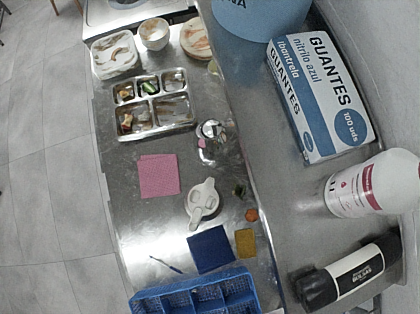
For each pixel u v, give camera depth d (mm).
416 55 287
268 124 494
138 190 1092
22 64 2192
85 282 1839
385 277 440
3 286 1785
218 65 520
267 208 468
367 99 472
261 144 488
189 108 1122
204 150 994
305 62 448
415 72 306
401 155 277
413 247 388
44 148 2028
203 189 861
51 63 2177
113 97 1115
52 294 1806
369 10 355
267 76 512
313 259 451
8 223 1906
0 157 2014
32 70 2171
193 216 849
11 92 2134
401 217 430
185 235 1061
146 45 1134
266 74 513
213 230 1047
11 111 2095
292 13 434
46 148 2028
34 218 1922
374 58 405
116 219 1070
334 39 492
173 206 1081
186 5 1260
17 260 1846
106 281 1846
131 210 1077
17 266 1836
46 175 1987
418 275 363
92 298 1816
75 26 2254
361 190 336
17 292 1785
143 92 1146
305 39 458
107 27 1239
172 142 1128
